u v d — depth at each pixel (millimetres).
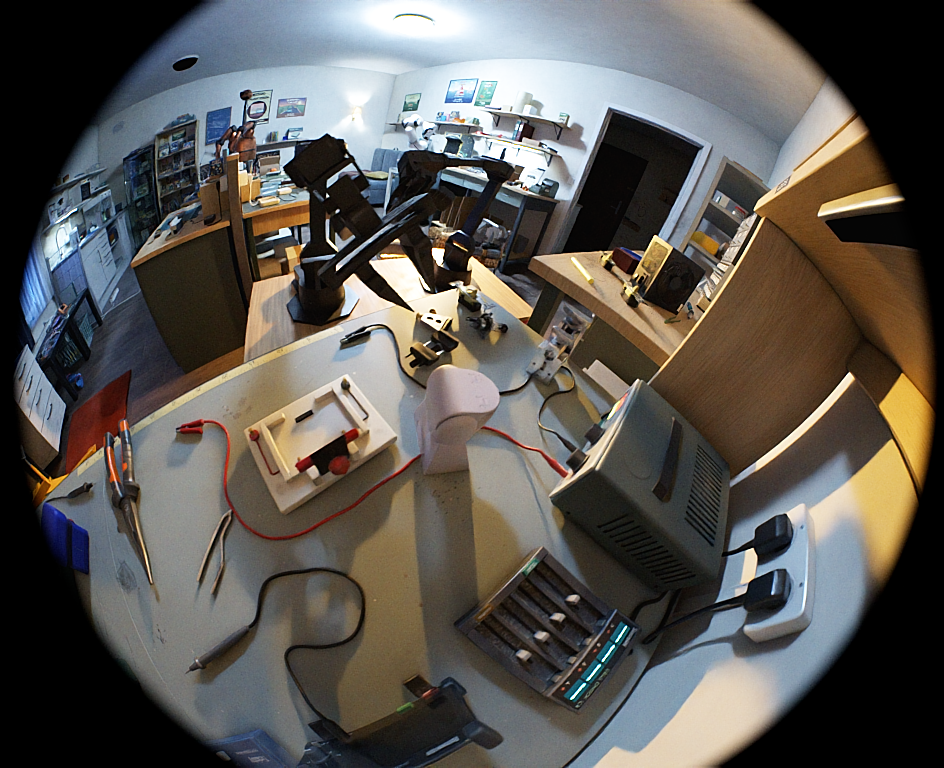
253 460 223
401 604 179
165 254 534
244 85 1160
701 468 248
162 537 108
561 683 117
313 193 193
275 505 203
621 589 219
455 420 226
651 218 3253
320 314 622
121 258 1014
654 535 191
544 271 502
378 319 438
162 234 566
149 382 764
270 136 2142
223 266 838
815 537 73
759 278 194
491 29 1005
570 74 1424
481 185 2235
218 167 743
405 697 108
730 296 236
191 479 172
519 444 333
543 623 170
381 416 316
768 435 233
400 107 3004
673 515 195
